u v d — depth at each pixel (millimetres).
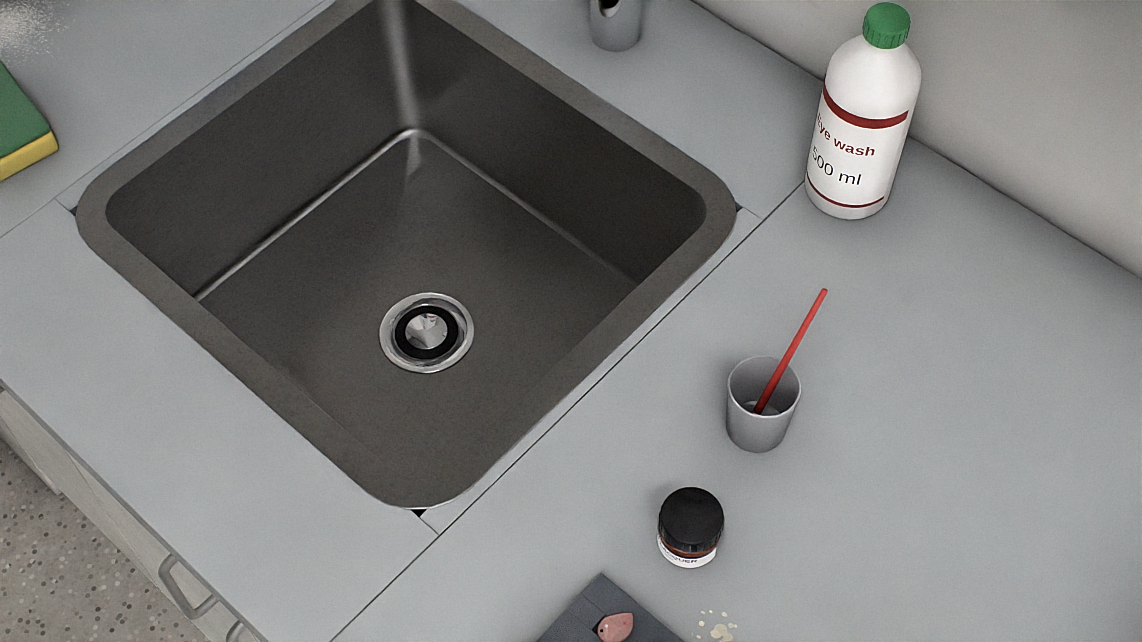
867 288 1067
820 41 1159
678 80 1184
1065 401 1012
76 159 1145
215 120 1170
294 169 1296
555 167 1259
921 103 1122
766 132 1152
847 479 980
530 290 1292
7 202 1122
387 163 1375
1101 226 1071
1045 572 941
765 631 921
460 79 1275
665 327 1050
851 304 1060
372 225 1334
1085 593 932
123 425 1010
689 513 921
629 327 1049
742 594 935
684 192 1133
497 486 980
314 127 1282
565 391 1020
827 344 1041
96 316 1061
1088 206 1067
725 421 1006
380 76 1315
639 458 991
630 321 1052
